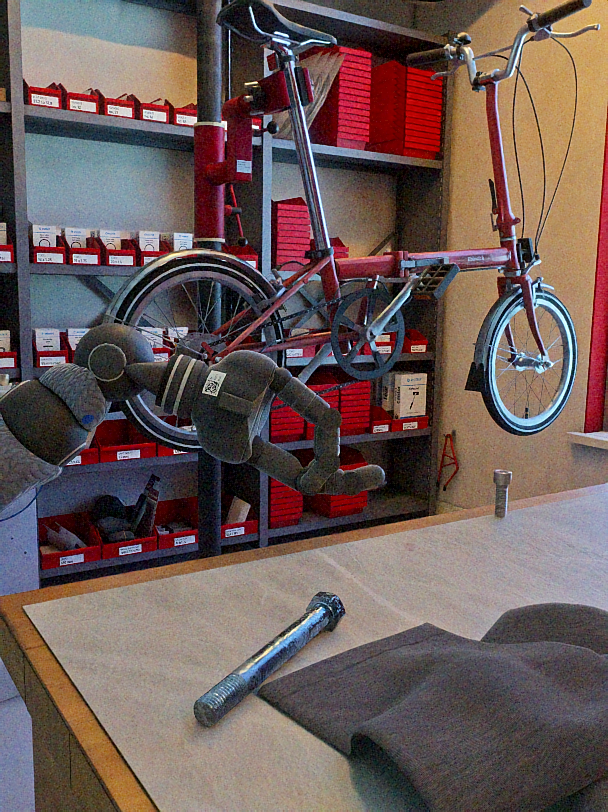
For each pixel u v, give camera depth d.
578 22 2.914
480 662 0.403
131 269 2.751
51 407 0.728
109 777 0.363
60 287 2.965
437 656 0.432
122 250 2.707
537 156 3.115
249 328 1.649
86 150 2.947
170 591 0.581
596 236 2.909
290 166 3.425
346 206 3.611
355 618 0.539
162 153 3.107
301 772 0.367
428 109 3.345
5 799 1.676
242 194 3.149
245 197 3.129
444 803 0.319
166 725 0.404
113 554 2.855
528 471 3.263
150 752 0.380
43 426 0.720
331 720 0.403
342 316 1.788
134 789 0.355
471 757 0.334
